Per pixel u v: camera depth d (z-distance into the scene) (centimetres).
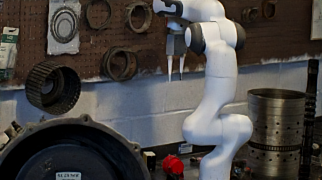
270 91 367.2
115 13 348.3
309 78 291.4
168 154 364.8
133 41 356.7
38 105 320.3
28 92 321.9
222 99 281.8
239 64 402.1
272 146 345.3
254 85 416.1
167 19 337.2
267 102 342.5
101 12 343.5
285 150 345.4
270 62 417.0
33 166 226.8
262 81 419.7
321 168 317.3
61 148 228.8
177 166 348.5
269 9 411.0
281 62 422.8
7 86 319.1
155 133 376.7
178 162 348.5
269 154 346.6
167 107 379.2
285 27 421.1
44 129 228.7
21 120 329.0
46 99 331.7
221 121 284.5
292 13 423.3
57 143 240.7
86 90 348.1
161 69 369.4
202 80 391.4
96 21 342.5
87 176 230.1
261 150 348.3
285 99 340.5
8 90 323.2
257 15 405.8
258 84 418.0
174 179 332.6
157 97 374.3
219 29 287.6
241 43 289.8
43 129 227.6
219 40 286.5
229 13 392.6
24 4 318.9
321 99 455.3
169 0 314.5
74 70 323.5
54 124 223.7
